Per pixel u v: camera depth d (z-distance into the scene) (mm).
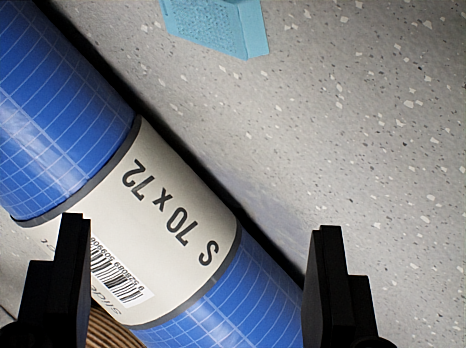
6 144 455
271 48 415
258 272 504
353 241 487
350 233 483
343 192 462
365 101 407
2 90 446
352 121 421
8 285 803
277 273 517
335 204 472
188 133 496
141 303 490
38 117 452
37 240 493
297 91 426
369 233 474
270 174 483
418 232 453
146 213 473
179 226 479
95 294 503
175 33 429
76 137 459
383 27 371
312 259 289
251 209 516
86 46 488
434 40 362
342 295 269
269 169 481
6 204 483
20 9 455
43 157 457
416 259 469
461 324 489
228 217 504
